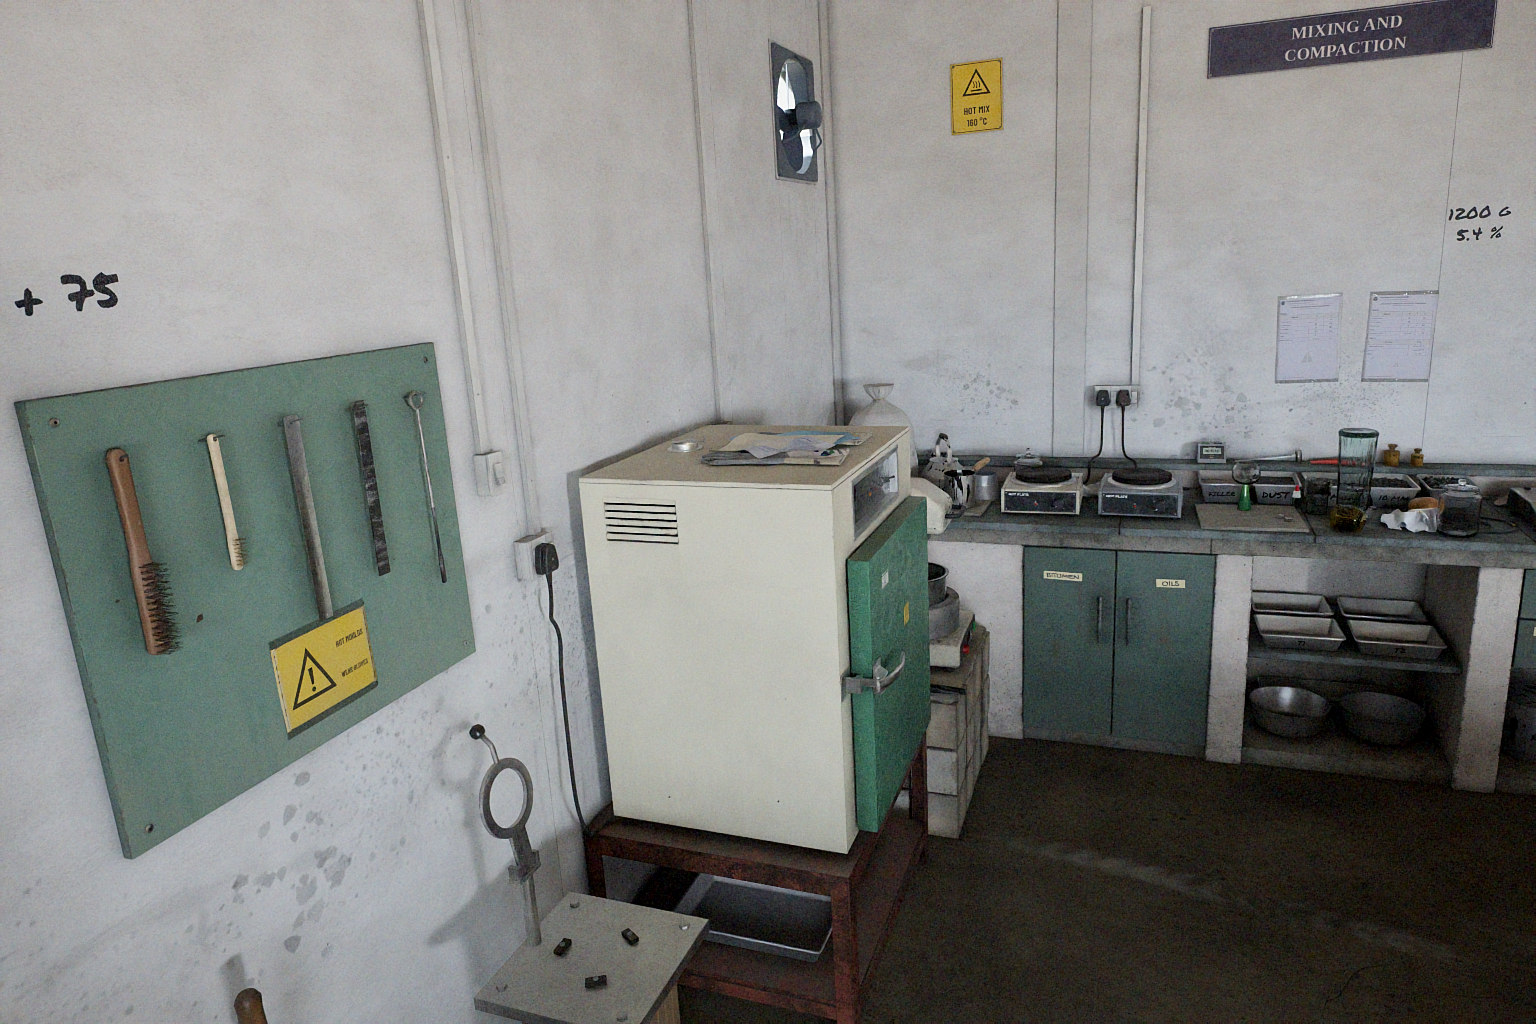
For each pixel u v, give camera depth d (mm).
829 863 2241
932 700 3014
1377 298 3532
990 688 3690
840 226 4146
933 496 3147
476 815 2043
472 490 1995
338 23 1631
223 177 1440
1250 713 3673
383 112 1732
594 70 2368
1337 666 3794
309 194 1587
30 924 1224
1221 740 3436
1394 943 2542
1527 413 3460
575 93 2295
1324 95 3440
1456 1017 2295
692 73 2857
